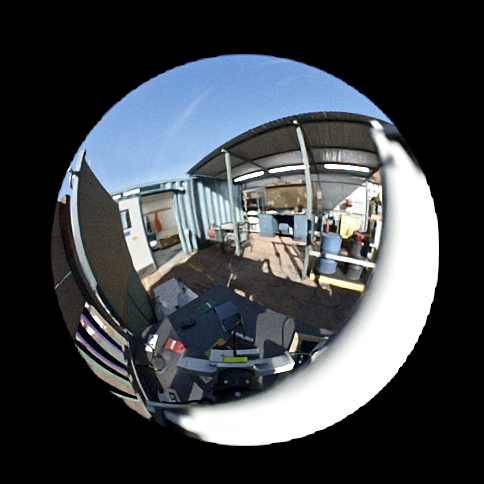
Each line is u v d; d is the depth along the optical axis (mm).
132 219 1776
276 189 3876
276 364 115
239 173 3400
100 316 141
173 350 250
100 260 289
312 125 784
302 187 3239
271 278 1937
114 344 156
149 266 2317
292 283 1726
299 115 664
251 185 4572
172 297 1419
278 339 302
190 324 368
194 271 2403
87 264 153
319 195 2934
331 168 2119
